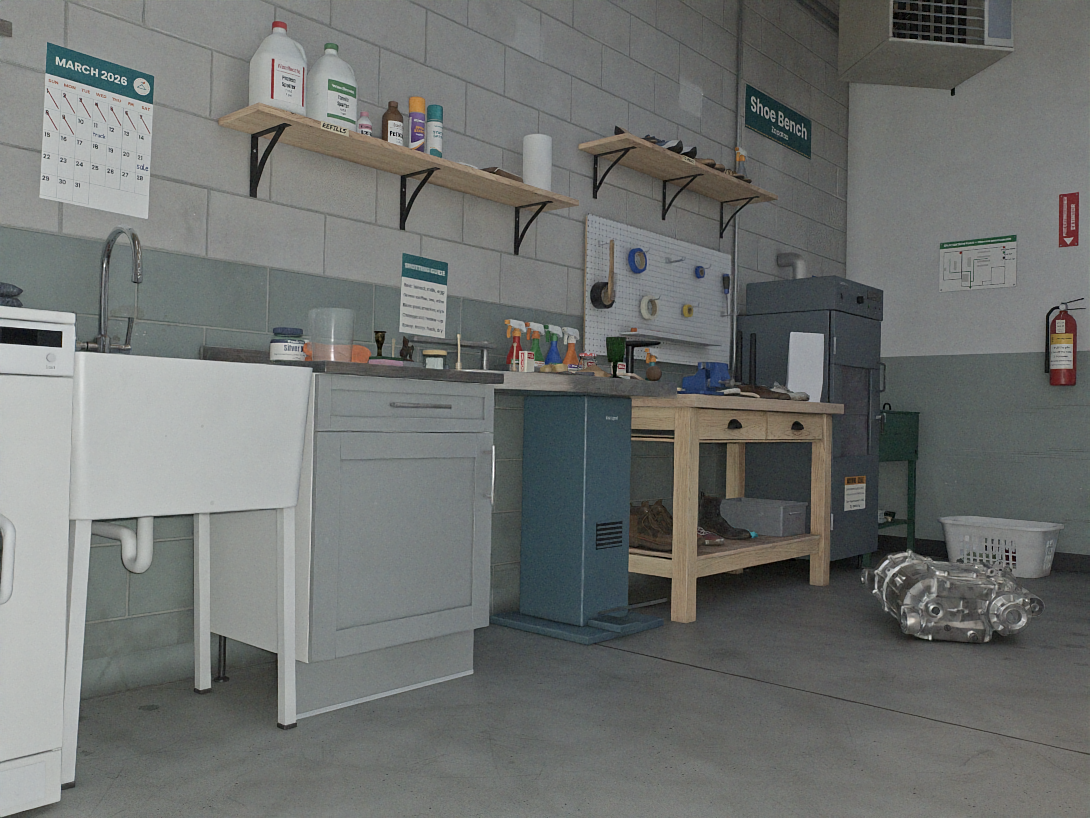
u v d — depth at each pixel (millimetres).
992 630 3320
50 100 2364
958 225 5540
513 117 3649
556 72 3841
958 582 3255
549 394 3327
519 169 3676
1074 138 5140
